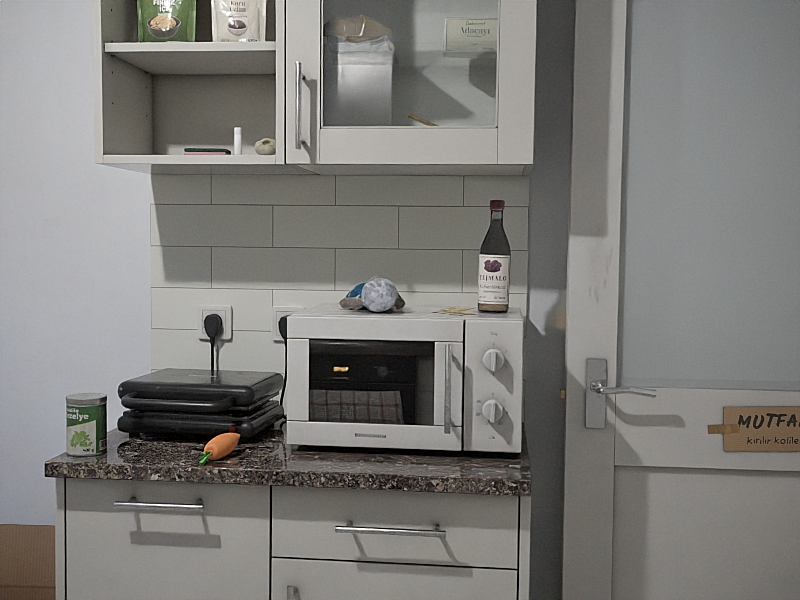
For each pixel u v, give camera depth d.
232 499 1.688
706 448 1.929
